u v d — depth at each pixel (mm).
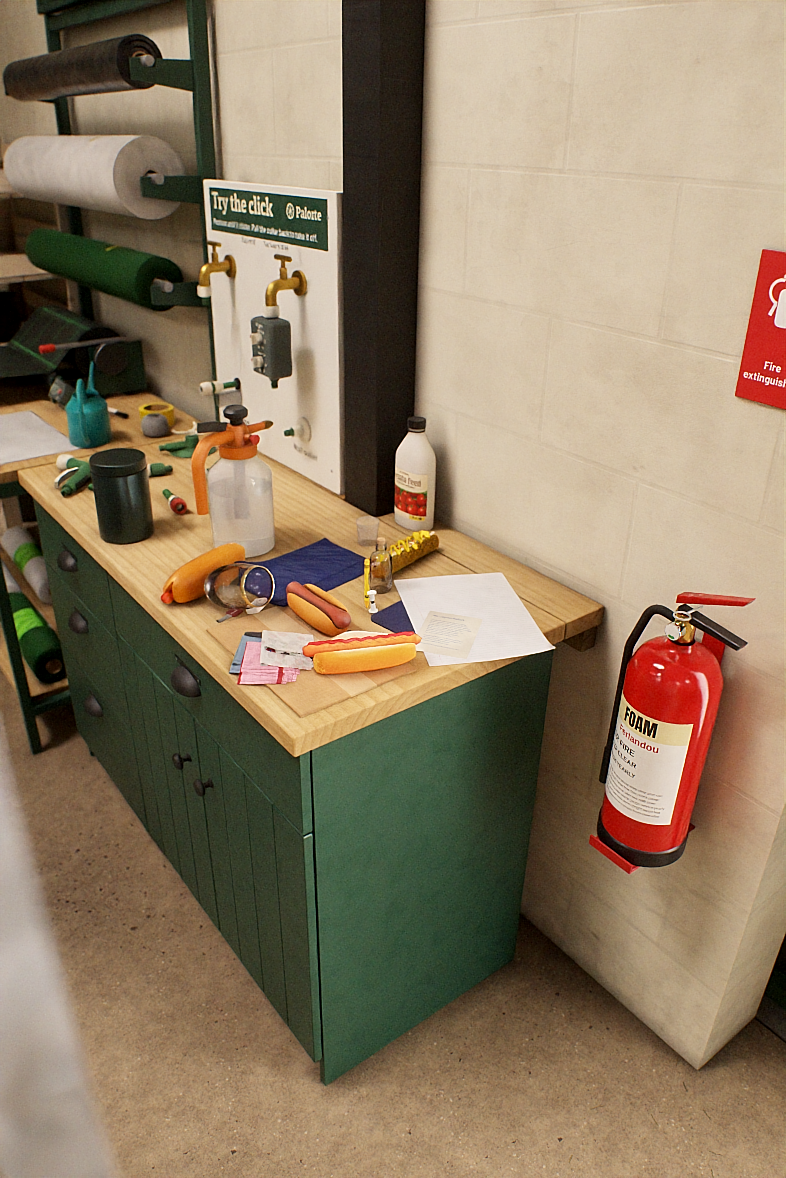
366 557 1699
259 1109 1603
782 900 1559
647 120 1210
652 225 1254
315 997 1508
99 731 2242
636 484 1413
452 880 1628
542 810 1858
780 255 1109
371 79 1501
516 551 1696
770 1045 1729
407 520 1810
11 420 2516
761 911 1504
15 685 2514
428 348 1738
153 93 2375
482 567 1668
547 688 1567
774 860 1431
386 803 1411
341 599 1546
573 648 1642
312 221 1763
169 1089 1633
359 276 1689
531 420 1564
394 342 1727
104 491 1681
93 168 2169
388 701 1284
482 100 1442
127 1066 1672
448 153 1541
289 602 1471
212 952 1920
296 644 1375
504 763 1578
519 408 1580
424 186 1615
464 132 1496
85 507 1899
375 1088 1646
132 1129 1561
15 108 3335
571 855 1820
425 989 1732
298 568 1642
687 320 1253
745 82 1083
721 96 1114
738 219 1146
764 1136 1562
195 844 1810
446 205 1583
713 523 1315
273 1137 1557
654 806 1365
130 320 2956
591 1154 1536
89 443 2289
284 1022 1769
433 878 1585
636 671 1311
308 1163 1516
